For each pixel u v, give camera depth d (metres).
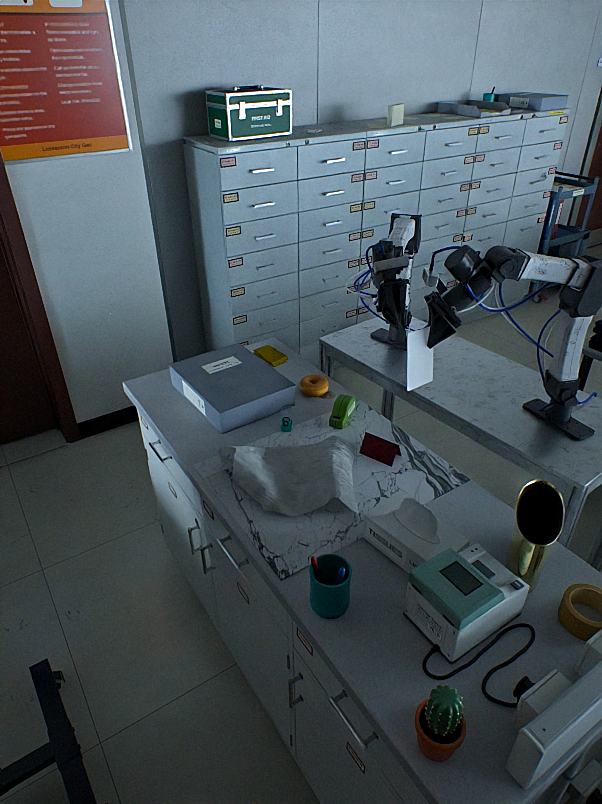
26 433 3.025
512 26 3.610
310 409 1.726
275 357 1.970
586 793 1.177
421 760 0.887
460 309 1.342
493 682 0.993
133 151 2.502
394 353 1.957
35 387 2.935
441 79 3.496
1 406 2.883
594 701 0.848
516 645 1.052
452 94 3.596
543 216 4.028
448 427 3.065
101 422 3.030
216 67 2.736
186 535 1.888
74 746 1.590
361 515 1.338
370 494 1.399
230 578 1.570
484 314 4.237
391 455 1.485
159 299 2.899
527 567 1.101
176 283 3.145
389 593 1.154
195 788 1.604
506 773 0.870
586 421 1.601
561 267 1.317
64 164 2.376
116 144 2.442
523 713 0.877
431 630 1.032
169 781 1.620
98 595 2.165
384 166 3.057
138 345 2.954
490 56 3.624
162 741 1.713
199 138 2.761
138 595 2.163
